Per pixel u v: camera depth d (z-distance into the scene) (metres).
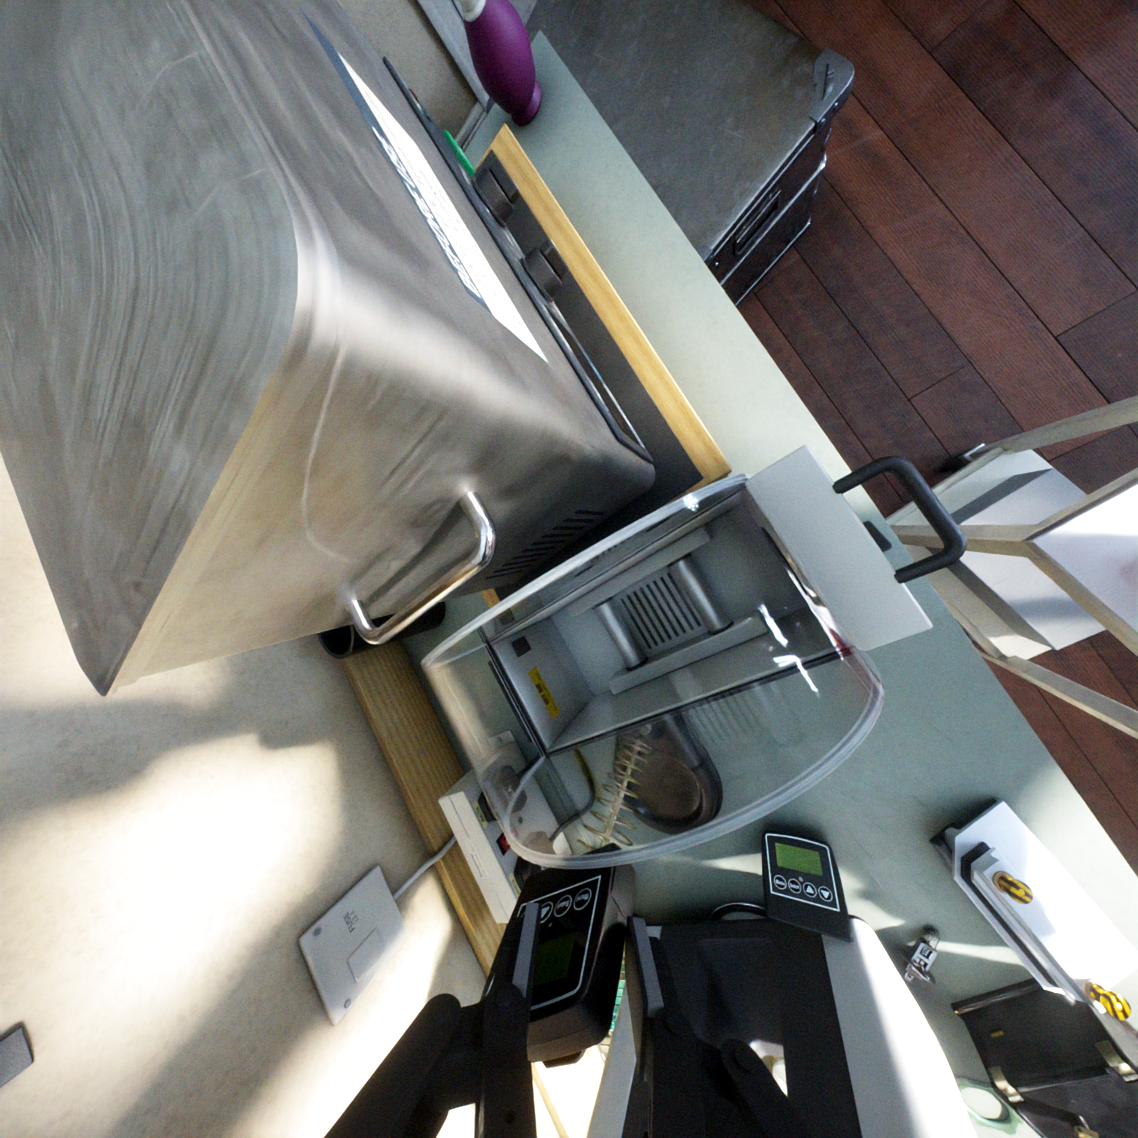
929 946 0.304
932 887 0.306
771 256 0.967
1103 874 0.260
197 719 0.370
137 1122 0.250
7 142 0.081
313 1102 0.309
